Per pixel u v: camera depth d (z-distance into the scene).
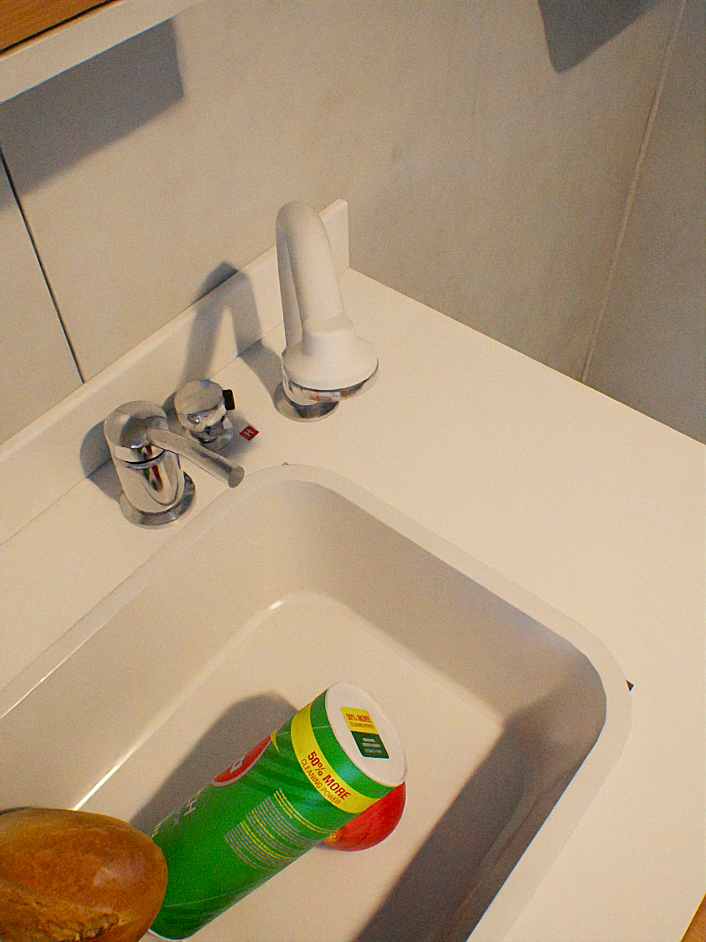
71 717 0.572
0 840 0.488
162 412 0.568
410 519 0.607
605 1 0.950
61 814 0.493
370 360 0.462
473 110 0.842
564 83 0.969
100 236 0.553
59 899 0.461
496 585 0.573
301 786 0.477
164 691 0.641
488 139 0.894
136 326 0.619
